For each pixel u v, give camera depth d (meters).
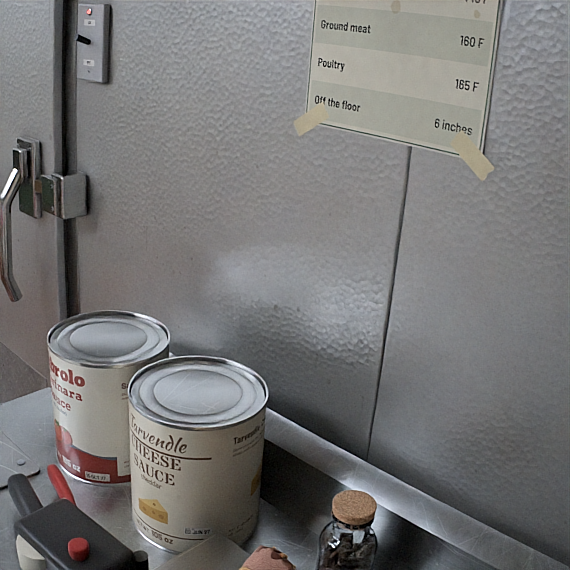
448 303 0.708
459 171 0.665
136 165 1.011
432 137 0.675
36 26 1.069
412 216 0.714
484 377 0.697
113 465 0.868
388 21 0.676
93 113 1.059
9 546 0.755
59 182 1.076
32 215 1.169
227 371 0.833
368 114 0.719
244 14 0.805
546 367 0.647
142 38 0.941
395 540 0.761
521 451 0.684
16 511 0.813
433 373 0.739
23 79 1.130
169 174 0.964
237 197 0.882
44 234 1.186
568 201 0.597
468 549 0.697
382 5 0.676
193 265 0.972
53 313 1.227
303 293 0.842
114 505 0.846
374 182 0.737
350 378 0.821
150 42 0.931
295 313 0.859
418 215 0.709
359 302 0.787
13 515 0.805
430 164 0.686
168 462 0.731
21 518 0.736
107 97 1.025
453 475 0.749
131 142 1.008
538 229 0.623
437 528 0.723
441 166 0.678
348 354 0.815
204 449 0.723
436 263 0.707
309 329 0.849
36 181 1.139
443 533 0.717
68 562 0.680
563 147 0.588
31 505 0.767
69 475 0.889
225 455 0.734
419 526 0.733
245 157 0.857
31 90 1.118
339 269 0.796
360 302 0.786
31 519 0.734
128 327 0.922
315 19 0.736
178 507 0.751
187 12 0.869
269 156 0.830
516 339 0.663
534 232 0.626
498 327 0.674
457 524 0.717
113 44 0.988
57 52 1.055
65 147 1.130
